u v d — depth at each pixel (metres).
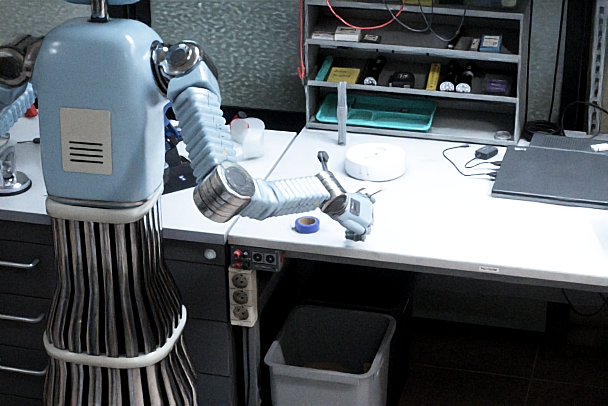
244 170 2.700
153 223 3.011
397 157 3.509
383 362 3.545
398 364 3.794
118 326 3.006
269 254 3.235
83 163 2.881
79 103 2.840
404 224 3.271
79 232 2.935
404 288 3.739
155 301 3.027
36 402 3.620
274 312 3.768
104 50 2.799
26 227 3.395
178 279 3.340
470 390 3.935
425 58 3.770
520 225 3.257
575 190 3.365
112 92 2.816
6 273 3.470
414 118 3.777
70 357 3.024
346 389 3.382
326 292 3.948
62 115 2.855
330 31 3.730
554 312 4.075
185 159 3.590
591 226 3.246
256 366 3.433
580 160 3.494
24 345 3.551
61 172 2.903
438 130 3.736
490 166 3.564
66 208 2.917
